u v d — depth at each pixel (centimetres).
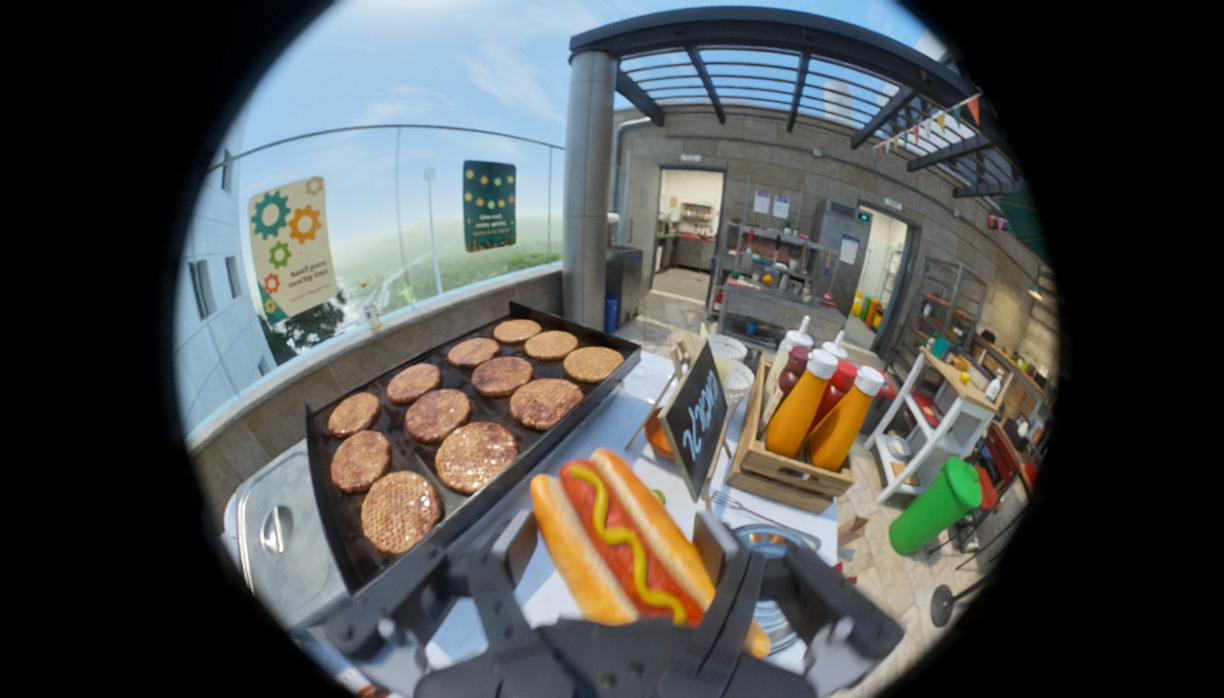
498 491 23.2
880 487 89.5
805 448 33.0
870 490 90.4
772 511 30.6
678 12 70.8
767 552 19.5
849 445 24.7
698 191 573.8
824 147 194.0
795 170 232.3
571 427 34.4
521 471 26.3
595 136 154.7
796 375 36.4
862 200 195.8
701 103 222.9
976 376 43.3
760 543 20.9
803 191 239.8
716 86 170.9
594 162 165.5
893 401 112.9
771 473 30.8
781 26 51.4
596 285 218.1
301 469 15.5
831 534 23.8
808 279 235.0
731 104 206.1
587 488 10.7
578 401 38.2
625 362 45.5
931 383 99.6
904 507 68.0
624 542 8.7
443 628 11.9
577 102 139.6
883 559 47.8
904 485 71.1
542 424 33.5
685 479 25.0
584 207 182.4
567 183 176.7
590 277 211.5
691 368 30.8
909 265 187.3
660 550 8.5
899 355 229.2
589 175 169.8
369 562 11.0
